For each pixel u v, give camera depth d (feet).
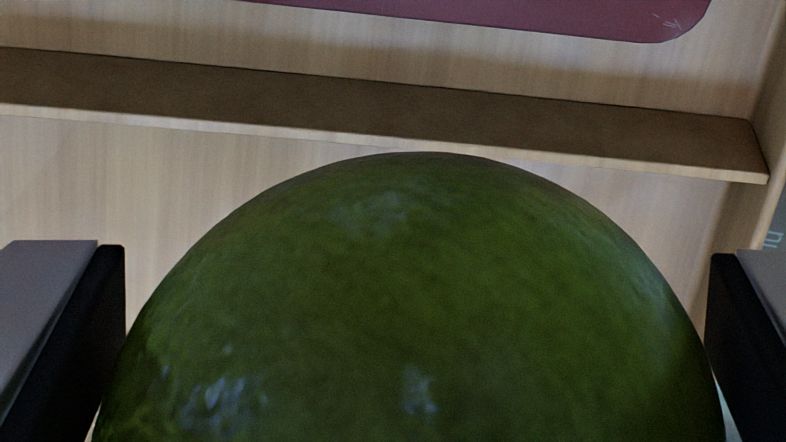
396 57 0.827
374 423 0.230
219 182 0.877
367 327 0.238
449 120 0.810
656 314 0.268
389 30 0.815
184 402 0.247
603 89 0.847
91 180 0.871
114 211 0.887
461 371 0.233
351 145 0.864
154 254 0.909
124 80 0.797
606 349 0.248
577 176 0.886
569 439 0.234
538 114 0.830
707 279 0.921
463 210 0.259
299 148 0.864
